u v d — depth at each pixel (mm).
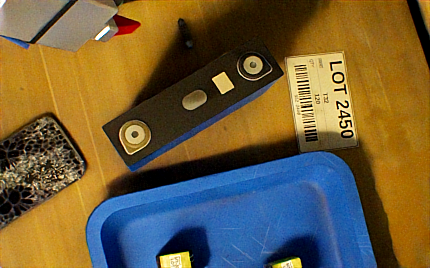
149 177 635
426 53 719
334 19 671
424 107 671
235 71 544
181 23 646
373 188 657
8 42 634
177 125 535
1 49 633
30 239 617
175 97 537
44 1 420
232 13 660
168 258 592
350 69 667
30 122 629
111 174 632
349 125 659
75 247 621
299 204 645
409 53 676
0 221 609
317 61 663
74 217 624
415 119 669
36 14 427
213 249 632
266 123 652
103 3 454
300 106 656
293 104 656
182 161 640
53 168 620
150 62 647
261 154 649
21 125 628
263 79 546
